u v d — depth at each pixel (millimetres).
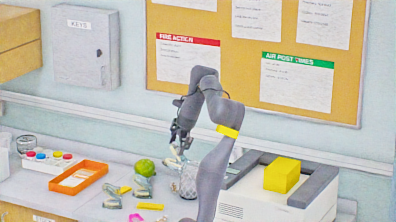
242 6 3298
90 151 3871
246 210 3057
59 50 3681
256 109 3402
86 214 3334
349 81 3191
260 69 3346
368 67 3155
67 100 3857
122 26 3598
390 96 3150
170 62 3526
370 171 3250
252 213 3048
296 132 3374
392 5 3043
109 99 3747
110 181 3630
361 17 3094
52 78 3858
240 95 3423
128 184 3604
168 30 3484
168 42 3501
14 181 3619
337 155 3304
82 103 3823
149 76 3596
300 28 3215
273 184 3069
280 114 3360
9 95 3972
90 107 3797
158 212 3358
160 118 3653
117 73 3653
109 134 3807
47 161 3731
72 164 3723
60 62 3699
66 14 3605
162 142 3687
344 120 3249
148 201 3451
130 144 3770
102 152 3841
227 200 3085
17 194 3498
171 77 3547
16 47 3662
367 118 3218
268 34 3284
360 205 3343
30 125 4006
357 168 3271
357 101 3201
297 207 2949
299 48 3243
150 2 3483
